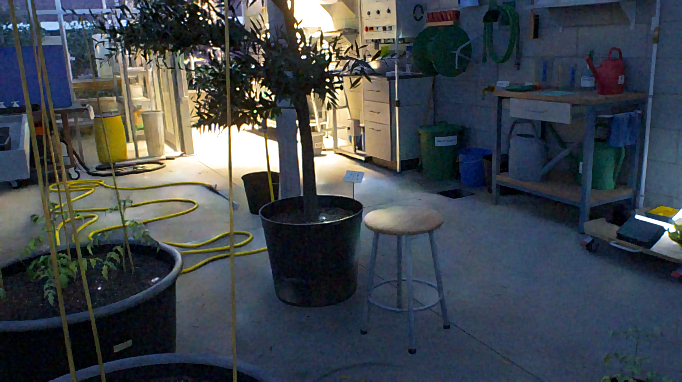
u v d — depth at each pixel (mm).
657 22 3280
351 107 6764
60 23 5731
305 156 2658
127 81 6125
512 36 4225
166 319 2196
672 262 2999
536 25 4099
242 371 1529
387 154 5246
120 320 1981
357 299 2749
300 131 2628
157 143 6486
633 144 3525
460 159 4652
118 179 5504
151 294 2027
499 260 3133
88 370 1544
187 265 3275
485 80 4681
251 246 3530
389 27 5384
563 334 2348
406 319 2534
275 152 6463
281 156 3837
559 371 2097
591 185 3600
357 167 5526
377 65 5260
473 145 4939
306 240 2567
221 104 2356
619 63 3414
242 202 4509
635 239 2861
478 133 4858
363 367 2182
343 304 2705
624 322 2419
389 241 3502
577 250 3220
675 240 2783
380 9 5486
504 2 4359
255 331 2492
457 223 3771
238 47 2527
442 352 2258
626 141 3365
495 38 4507
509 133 4000
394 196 4473
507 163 4276
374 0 5554
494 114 3970
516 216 3855
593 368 2105
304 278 2637
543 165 3800
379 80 5169
